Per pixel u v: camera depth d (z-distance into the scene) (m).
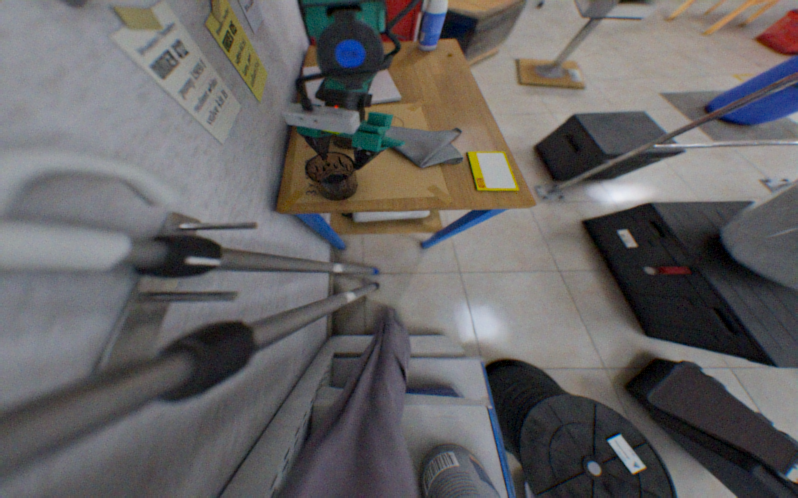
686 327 0.798
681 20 2.237
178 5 0.239
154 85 0.207
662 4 2.430
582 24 2.270
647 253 0.905
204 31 0.277
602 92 1.716
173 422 0.210
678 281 0.816
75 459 0.141
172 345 0.130
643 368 0.867
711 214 0.853
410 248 1.144
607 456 0.565
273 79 0.486
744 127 1.480
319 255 0.845
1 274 0.116
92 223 0.156
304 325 0.254
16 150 0.102
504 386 0.772
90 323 0.152
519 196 0.423
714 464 0.608
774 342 0.646
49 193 0.135
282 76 0.541
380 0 0.210
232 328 0.152
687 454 0.748
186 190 0.238
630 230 0.962
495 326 0.955
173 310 0.216
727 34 2.072
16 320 0.121
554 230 1.165
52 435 0.072
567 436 0.586
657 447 0.758
